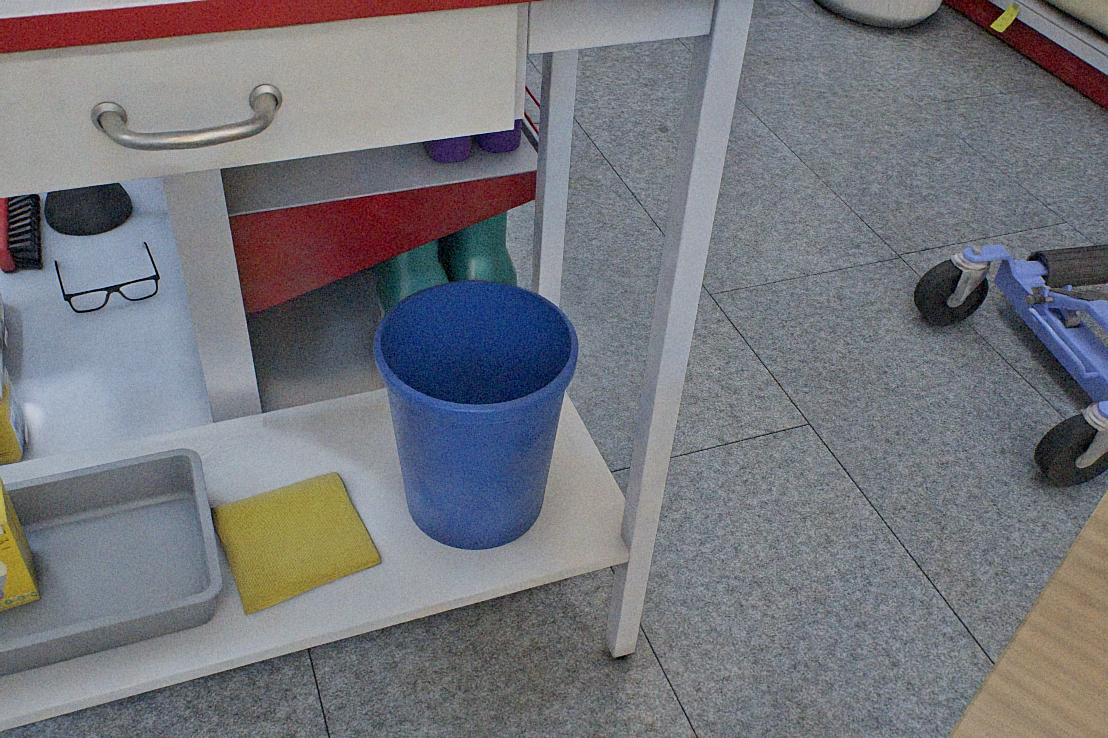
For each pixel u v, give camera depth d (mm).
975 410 1744
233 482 1248
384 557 1178
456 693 1304
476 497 1124
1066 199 2259
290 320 1600
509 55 736
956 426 1712
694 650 1370
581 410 1692
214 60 666
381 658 1335
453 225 1317
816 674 1353
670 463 1616
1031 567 1503
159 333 1561
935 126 2472
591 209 2129
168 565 1149
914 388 1776
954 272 1827
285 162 1292
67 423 1415
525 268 1968
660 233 2079
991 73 2701
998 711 504
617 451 1628
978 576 1486
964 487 1612
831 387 1767
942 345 1866
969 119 2507
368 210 1260
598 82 2544
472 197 1300
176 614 1065
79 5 615
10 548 1050
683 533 1515
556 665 1341
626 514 1188
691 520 1534
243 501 1205
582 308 1888
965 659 1382
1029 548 1529
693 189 889
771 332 1867
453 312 1184
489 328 1203
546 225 1271
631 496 1162
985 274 1831
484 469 1091
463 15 706
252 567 1149
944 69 2704
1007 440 1694
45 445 1383
